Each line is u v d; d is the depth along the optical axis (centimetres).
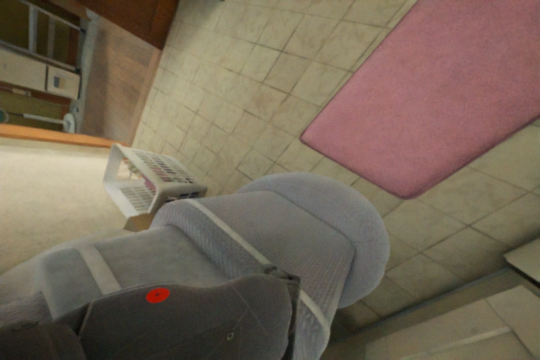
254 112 73.0
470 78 40.8
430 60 44.0
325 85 58.1
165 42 98.4
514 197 39.8
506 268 41.0
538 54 35.8
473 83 40.7
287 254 25.8
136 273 17.9
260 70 69.8
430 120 45.0
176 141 101.6
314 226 39.0
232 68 76.8
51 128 198.4
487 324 28.6
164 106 104.6
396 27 46.8
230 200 34.4
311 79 60.2
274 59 66.4
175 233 25.1
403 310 52.4
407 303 51.8
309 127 60.8
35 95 172.7
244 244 23.7
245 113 75.3
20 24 141.3
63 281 15.1
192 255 22.7
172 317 5.7
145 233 23.5
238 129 78.0
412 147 47.2
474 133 41.3
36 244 59.4
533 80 36.4
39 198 73.9
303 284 21.8
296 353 17.6
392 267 52.9
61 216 71.4
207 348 5.8
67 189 83.9
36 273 17.3
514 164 39.4
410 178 48.0
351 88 53.3
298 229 34.5
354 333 59.5
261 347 7.2
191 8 86.3
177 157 102.4
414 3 44.8
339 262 30.6
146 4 84.9
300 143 64.1
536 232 38.6
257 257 22.4
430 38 43.7
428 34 43.8
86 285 15.4
